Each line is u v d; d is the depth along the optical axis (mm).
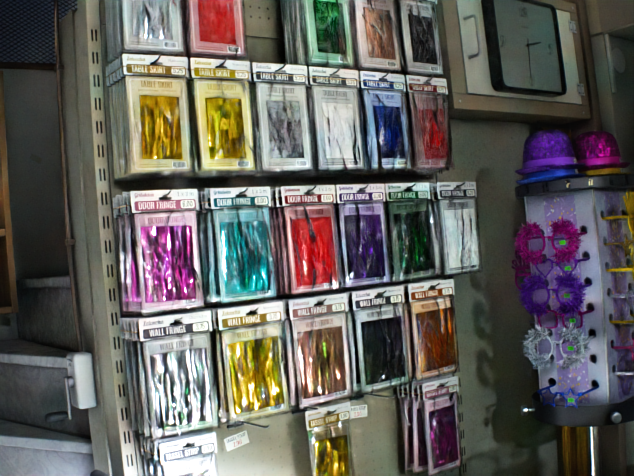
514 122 2452
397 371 1823
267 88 1667
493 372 2317
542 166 1927
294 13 1793
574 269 1907
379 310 1814
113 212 1572
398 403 1984
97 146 1555
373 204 1824
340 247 1789
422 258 1891
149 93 1504
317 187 1728
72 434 1878
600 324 1906
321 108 1749
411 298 1870
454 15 2121
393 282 1999
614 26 2410
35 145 2598
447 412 1910
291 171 1759
